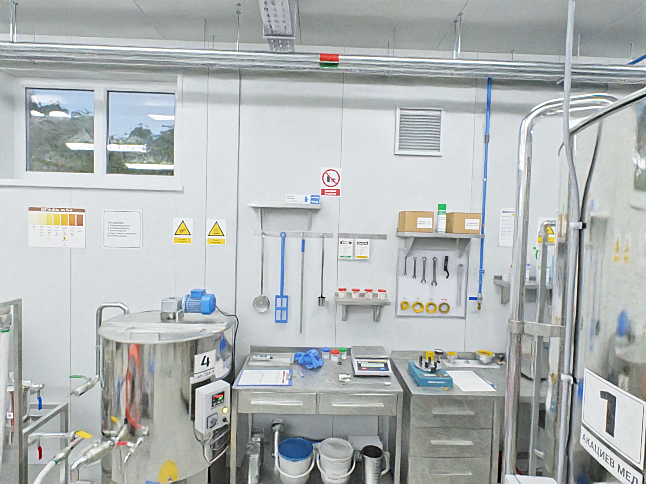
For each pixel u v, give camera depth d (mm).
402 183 2584
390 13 2134
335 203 2580
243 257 2583
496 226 2610
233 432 2017
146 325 2039
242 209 2569
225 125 2543
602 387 578
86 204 2546
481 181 2594
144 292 2579
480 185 2595
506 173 2596
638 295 516
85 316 2578
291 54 2084
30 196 2536
